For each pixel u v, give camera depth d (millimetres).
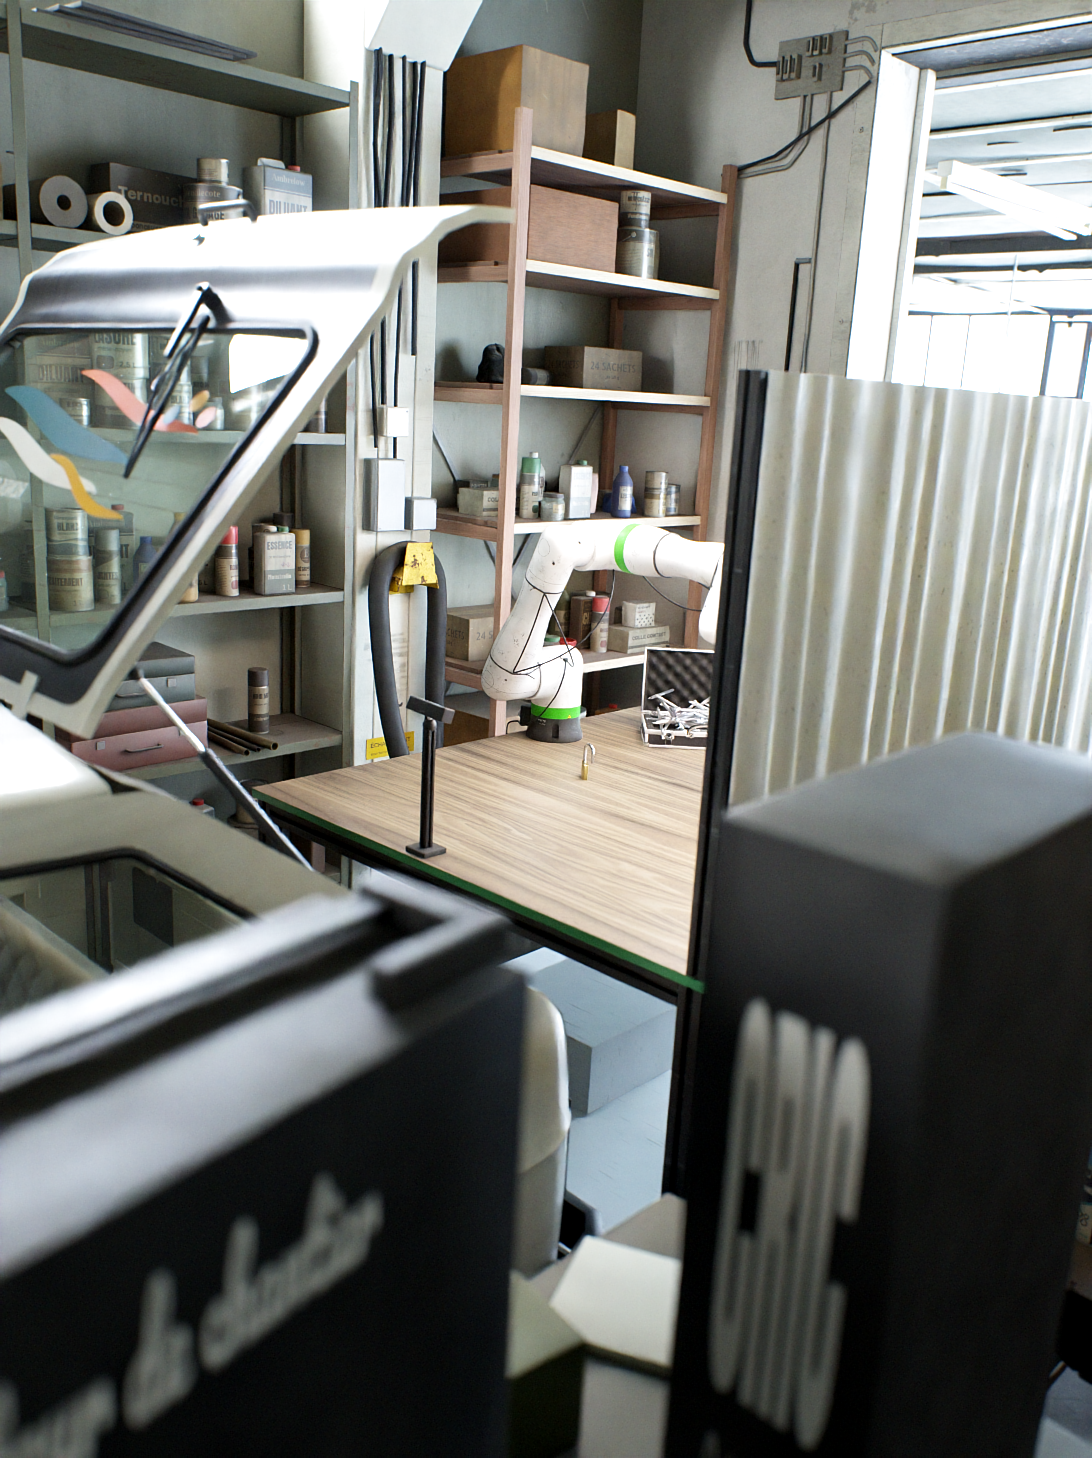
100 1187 508
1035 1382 1006
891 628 2213
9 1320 463
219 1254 550
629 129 4315
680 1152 2147
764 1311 797
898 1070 700
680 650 3573
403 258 1647
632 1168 2655
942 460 2214
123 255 2190
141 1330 520
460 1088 682
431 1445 728
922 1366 799
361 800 2852
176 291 1980
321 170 3771
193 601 3533
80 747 3390
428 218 1698
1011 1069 804
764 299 4491
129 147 3455
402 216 1750
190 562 1567
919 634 2283
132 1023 636
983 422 2296
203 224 2118
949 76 4217
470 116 4021
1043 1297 971
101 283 2163
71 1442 501
